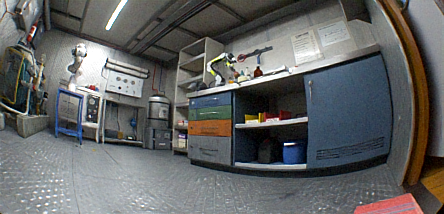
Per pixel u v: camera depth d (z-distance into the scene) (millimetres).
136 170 1046
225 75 2525
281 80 1291
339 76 919
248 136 1491
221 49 2666
